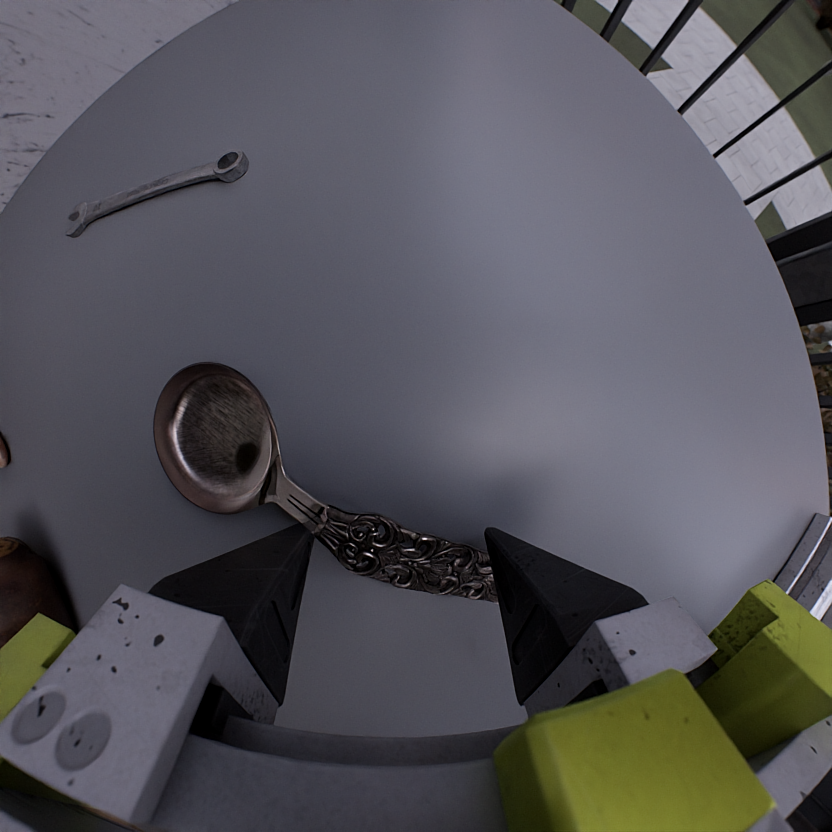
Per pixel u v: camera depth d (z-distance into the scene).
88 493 0.100
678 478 0.112
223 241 0.096
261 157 0.093
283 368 0.101
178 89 0.084
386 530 0.086
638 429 0.108
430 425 0.105
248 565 0.061
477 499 0.107
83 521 0.101
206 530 0.104
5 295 0.087
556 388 0.106
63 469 0.099
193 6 0.067
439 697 0.115
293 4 0.081
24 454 0.096
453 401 0.105
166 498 0.103
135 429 0.100
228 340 0.100
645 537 0.113
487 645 0.113
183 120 0.087
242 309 0.099
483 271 0.102
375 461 0.105
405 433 0.105
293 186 0.096
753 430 0.113
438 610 0.110
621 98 0.095
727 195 0.102
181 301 0.097
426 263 0.101
